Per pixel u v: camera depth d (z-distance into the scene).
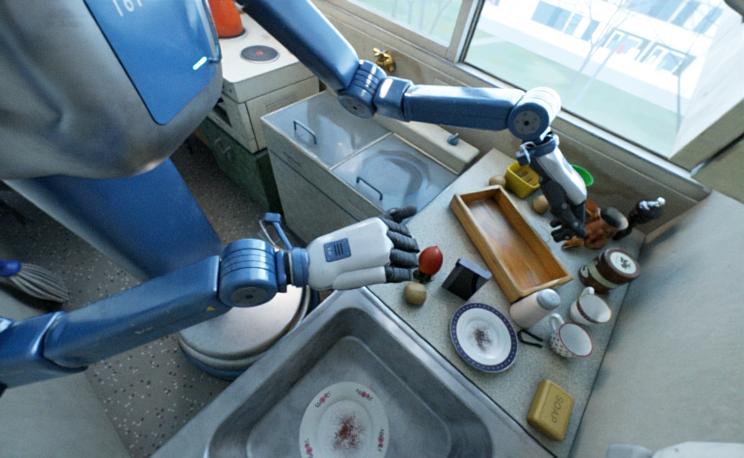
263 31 1.312
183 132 0.467
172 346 1.278
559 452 0.490
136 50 0.346
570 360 0.585
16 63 0.275
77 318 0.410
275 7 0.557
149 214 0.712
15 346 0.389
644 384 0.462
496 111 0.577
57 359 0.395
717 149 0.180
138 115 0.372
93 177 0.414
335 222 1.135
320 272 0.422
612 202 0.834
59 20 0.273
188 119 0.467
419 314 0.605
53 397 0.948
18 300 1.168
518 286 0.612
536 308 0.554
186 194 0.841
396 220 0.499
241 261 0.393
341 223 1.102
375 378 0.681
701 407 0.361
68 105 0.314
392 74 1.088
